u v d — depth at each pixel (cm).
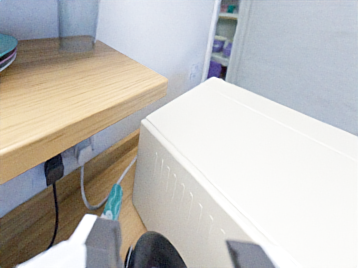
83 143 30.9
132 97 12.3
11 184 29.2
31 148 7.9
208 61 75.9
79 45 24.8
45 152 8.4
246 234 17.1
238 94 44.7
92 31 34.6
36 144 8.0
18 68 15.5
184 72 66.1
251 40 126.4
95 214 33.7
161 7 48.7
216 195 20.1
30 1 26.1
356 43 85.2
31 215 31.1
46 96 11.4
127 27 41.0
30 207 30.6
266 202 19.6
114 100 11.4
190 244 22.8
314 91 98.0
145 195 31.2
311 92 99.0
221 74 173.9
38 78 13.8
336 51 90.8
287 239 16.5
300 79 103.1
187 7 58.6
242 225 17.5
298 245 16.2
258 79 122.5
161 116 33.7
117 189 35.4
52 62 17.5
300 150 27.5
